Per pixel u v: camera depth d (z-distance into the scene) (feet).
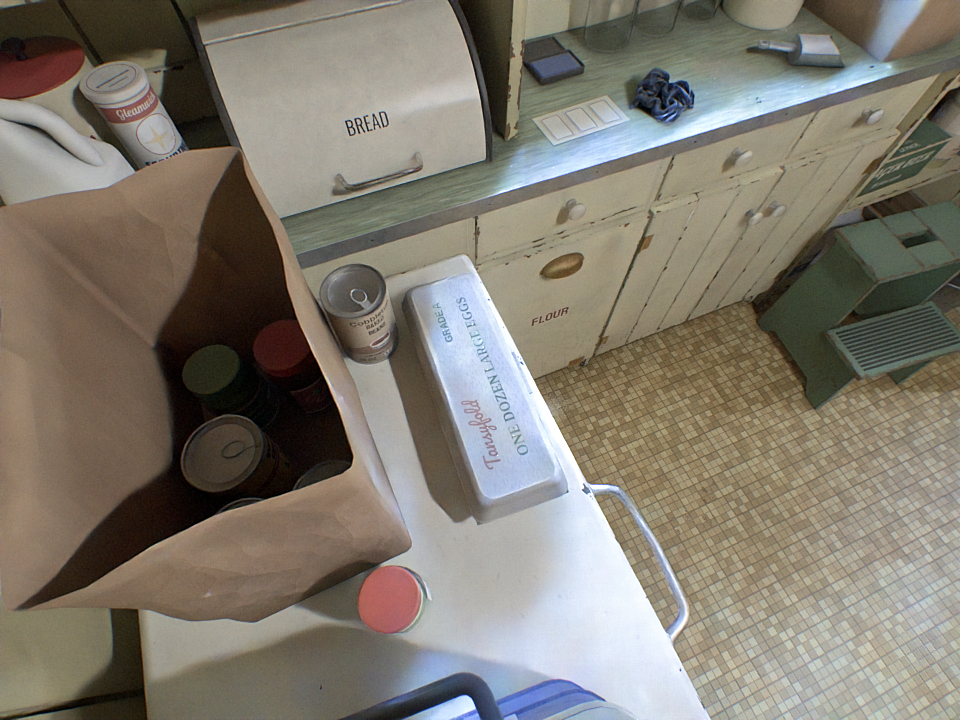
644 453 4.864
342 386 1.487
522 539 1.793
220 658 1.618
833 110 3.230
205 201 1.444
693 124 2.779
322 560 1.395
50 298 1.299
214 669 1.603
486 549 1.777
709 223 3.708
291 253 1.525
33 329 1.160
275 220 1.471
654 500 4.648
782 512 4.597
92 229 1.343
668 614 4.198
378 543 1.452
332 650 1.629
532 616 1.676
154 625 1.662
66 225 1.310
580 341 4.578
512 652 1.626
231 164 1.377
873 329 4.617
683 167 3.108
